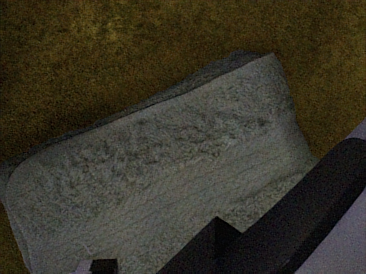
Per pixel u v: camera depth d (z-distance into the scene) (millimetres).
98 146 327
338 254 73
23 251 336
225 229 100
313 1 365
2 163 333
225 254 93
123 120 329
